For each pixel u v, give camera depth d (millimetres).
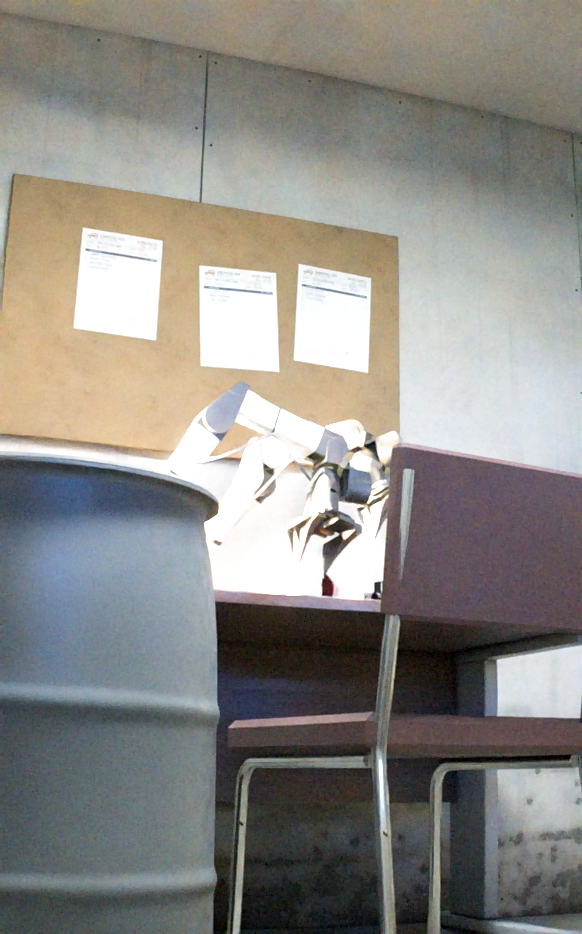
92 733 1369
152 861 1387
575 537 1921
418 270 3737
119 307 3335
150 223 3421
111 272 3348
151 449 3294
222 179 3565
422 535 1773
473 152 3909
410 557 1760
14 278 3246
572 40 3539
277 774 3031
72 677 1373
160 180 3496
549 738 1881
